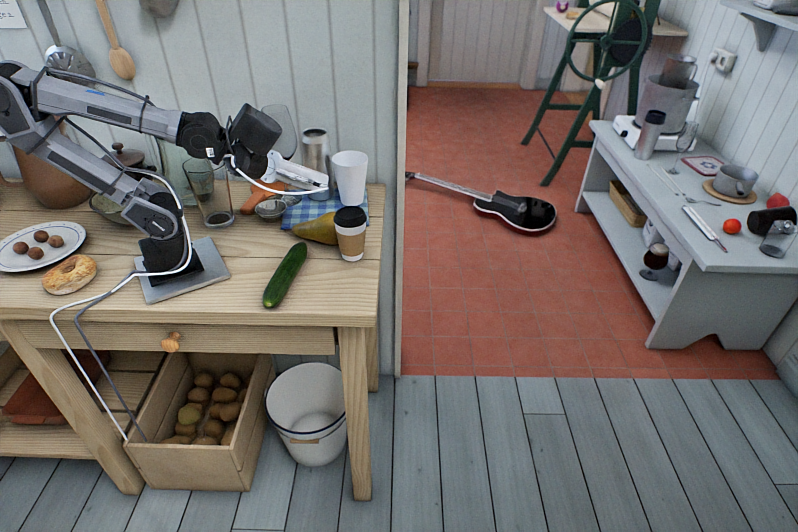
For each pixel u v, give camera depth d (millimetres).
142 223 817
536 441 1540
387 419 1595
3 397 1368
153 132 746
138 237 1027
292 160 1204
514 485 1422
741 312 1740
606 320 1991
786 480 1442
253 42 1027
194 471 1314
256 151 800
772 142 1844
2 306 849
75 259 907
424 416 1607
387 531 1311
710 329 1798
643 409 1644
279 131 802
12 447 1245
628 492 1409
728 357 1839
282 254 989
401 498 1385
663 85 2067
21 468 1423
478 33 4248
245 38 1022
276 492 1390
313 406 1577
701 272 1620
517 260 2309
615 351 1855
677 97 2022
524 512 1359
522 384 1721
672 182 1923
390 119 1135
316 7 983
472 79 4506
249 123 774
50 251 969
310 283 917
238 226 1068
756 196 1827
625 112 3104
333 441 1387
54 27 980
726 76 2118
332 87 1088
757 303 1711
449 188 2735
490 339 1893
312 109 1121
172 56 1045
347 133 1158
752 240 1601
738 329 1797
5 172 1228
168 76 1073
